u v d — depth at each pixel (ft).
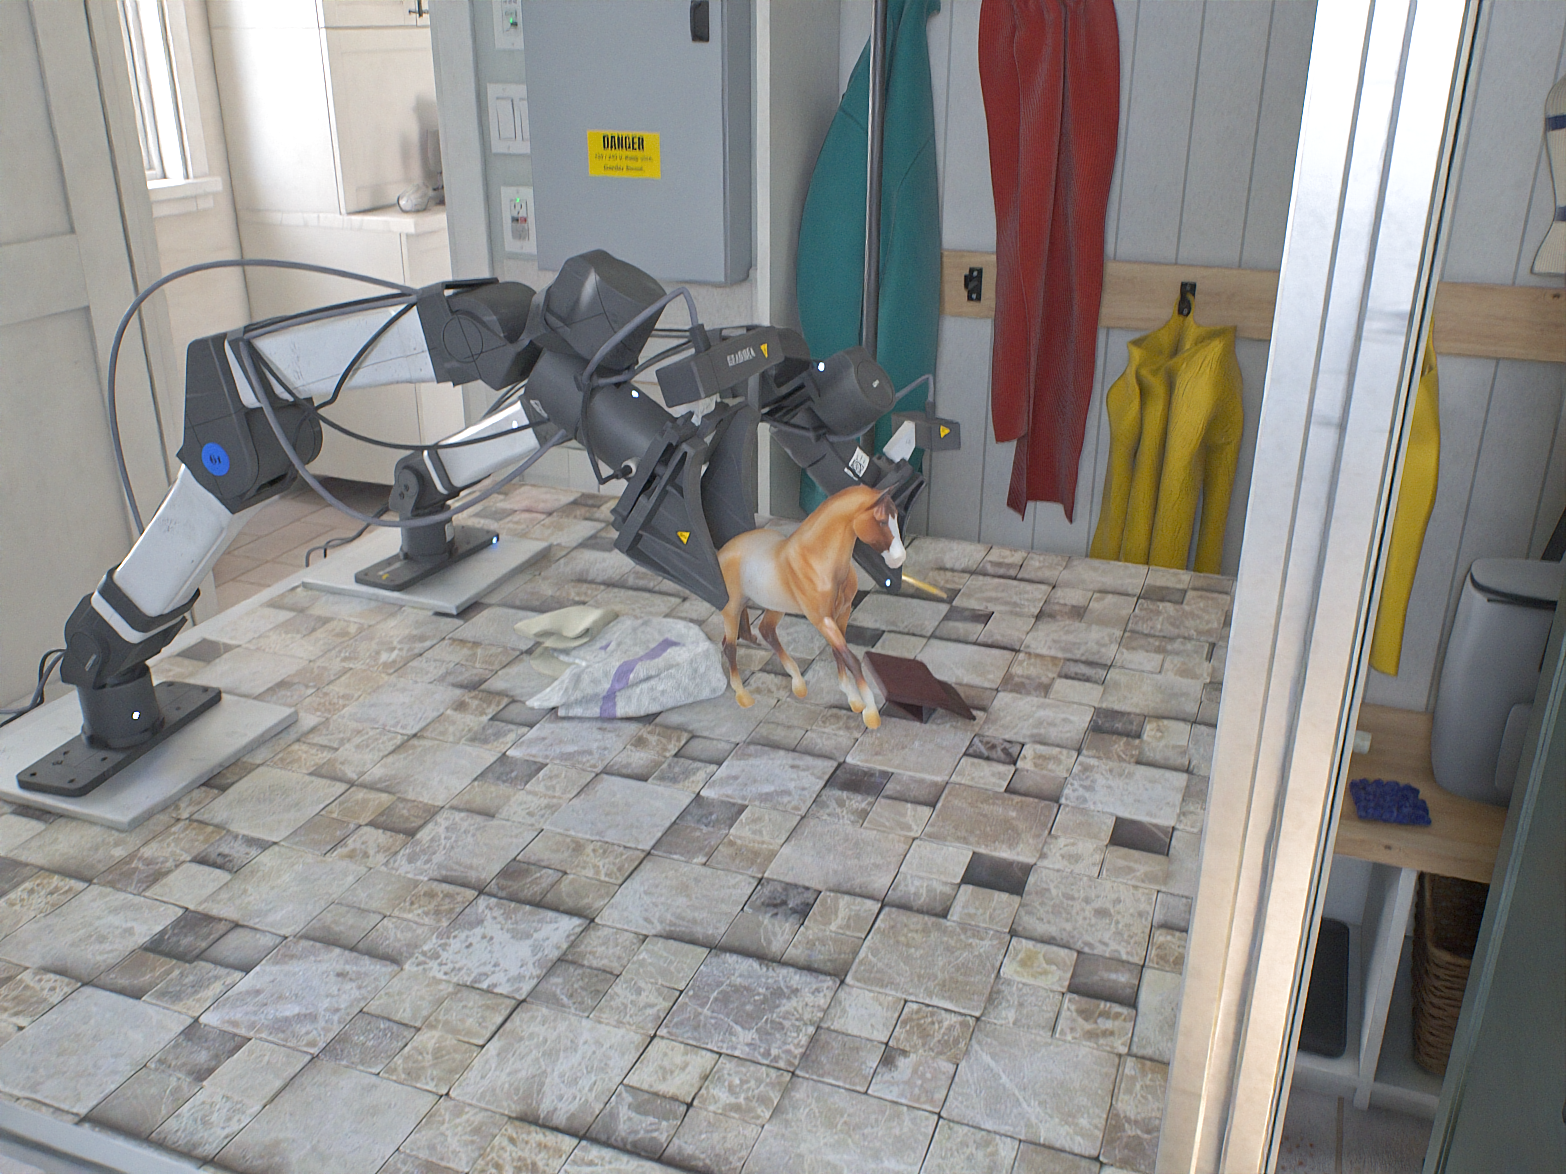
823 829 3.839
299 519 14.137
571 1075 2.952
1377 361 1.406
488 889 3.574
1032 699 4.565
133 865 3.671
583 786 4.048
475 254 8.216
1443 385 6.487
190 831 3.823
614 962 3.302
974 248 7.071
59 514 9.086
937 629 5.079
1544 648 5.868
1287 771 1.601
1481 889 7.123
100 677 4.003
